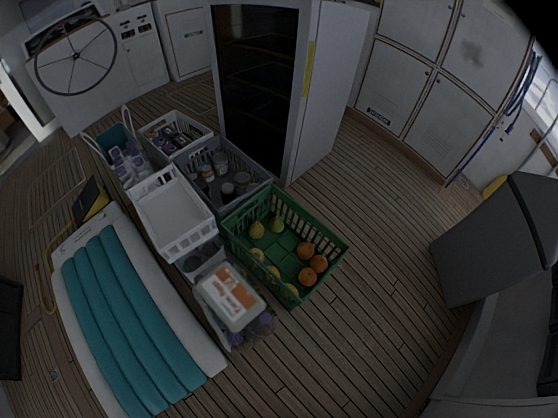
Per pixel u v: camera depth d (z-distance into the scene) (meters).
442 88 0.633
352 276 0.871
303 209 0.773
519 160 0.554
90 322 0.758
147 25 1.102
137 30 1.097
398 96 0.922
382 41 0.712
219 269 0.510
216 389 0.724
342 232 0.957
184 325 0.742
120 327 0.760
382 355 0.724
